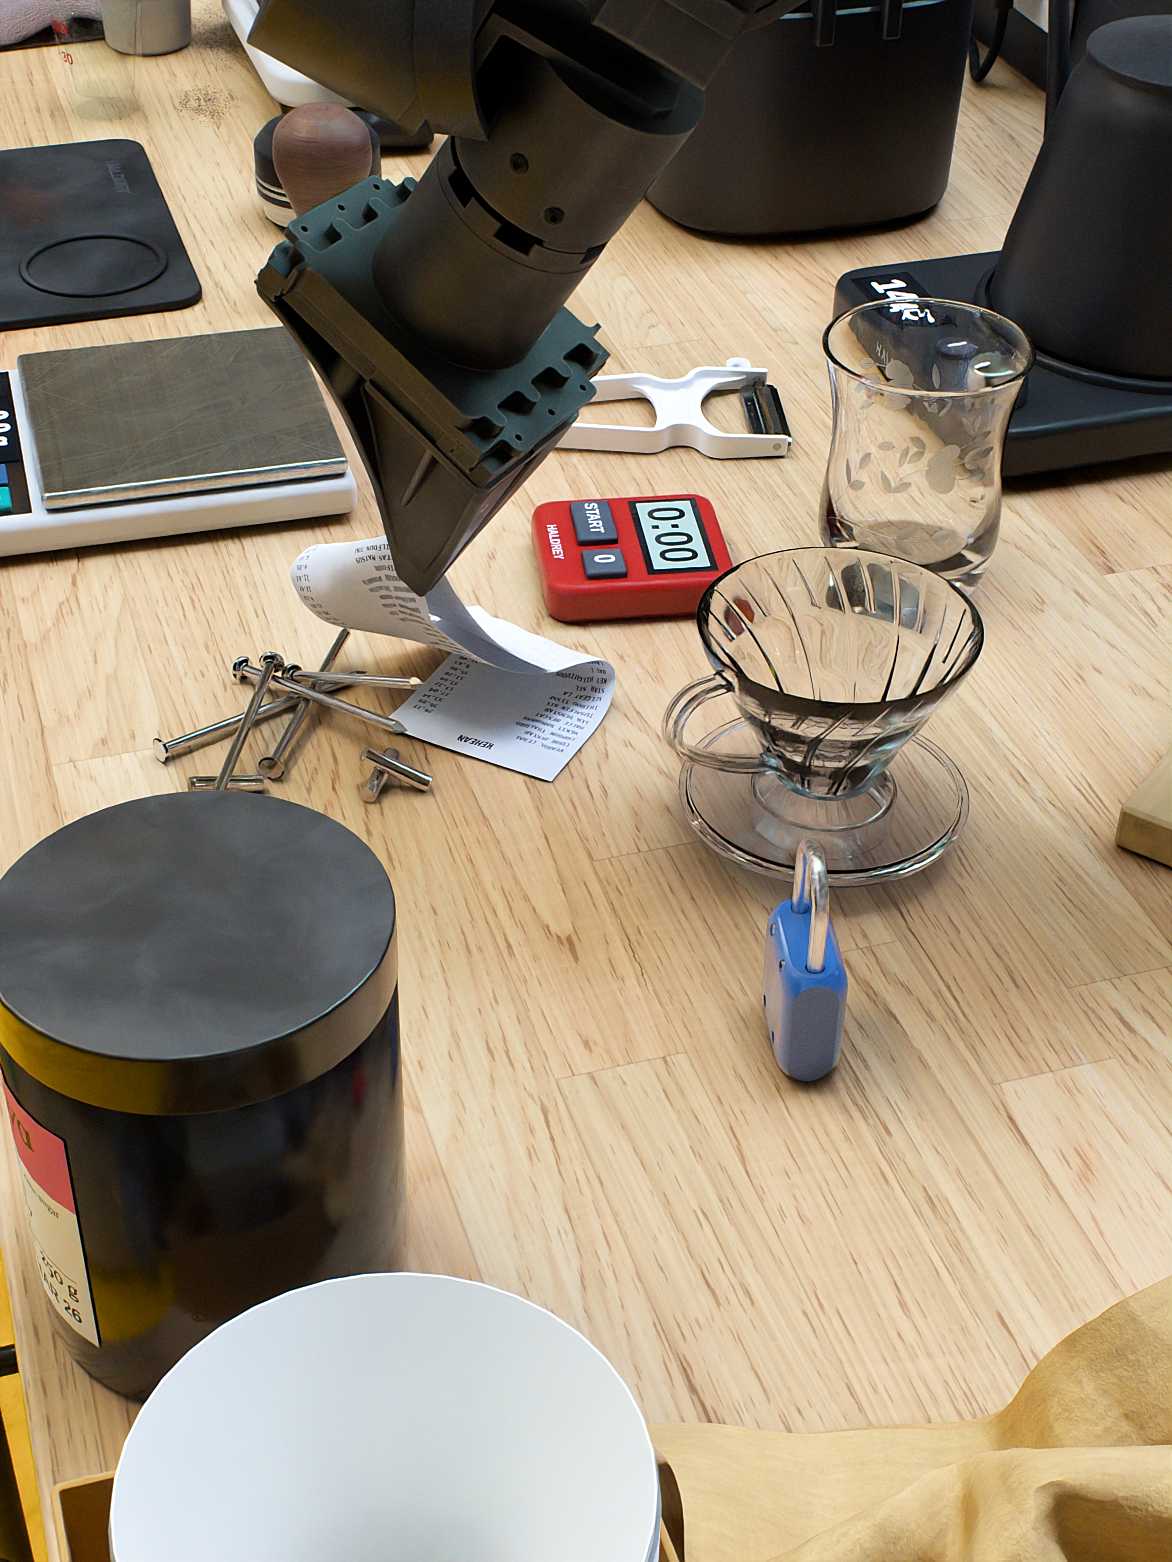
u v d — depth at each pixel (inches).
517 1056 27.99
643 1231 25.81
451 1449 19.89
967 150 50.51
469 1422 19.80
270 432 37.87
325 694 32.97
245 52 54.64
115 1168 21.64
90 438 37.64
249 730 32.44
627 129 25.13
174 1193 21.74
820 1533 20.91
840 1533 20.80
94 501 36.45
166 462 37.05
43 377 39.28
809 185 45.74
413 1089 27.52
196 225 46.88
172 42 54.36
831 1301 25.06
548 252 26.56
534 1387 19.47
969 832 31.55
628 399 41.25
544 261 26.68
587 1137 26.94
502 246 26.52
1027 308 40.15
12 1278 25.17
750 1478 22.54
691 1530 21.41
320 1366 19.67
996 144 50.80
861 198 46.27
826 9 43.28
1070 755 32.98
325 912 22.28
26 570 36.50
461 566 36.76
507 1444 19.66
